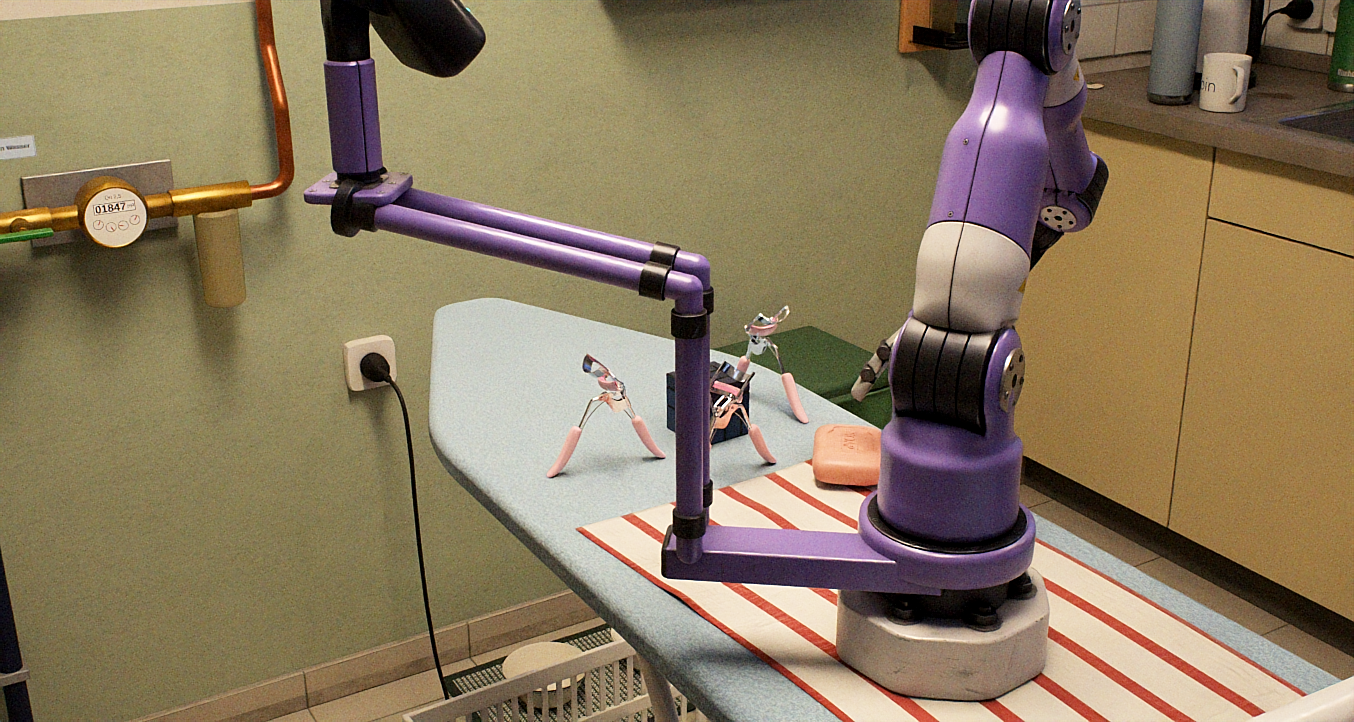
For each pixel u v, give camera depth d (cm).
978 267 91.2
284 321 224.9
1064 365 298.5
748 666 100.5
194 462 224.2
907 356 93.4
